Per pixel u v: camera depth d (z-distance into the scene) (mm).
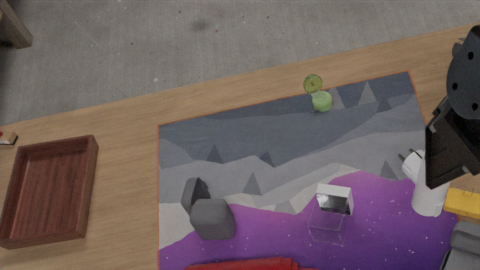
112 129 992
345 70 999
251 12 2557
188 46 2489
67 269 853
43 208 909
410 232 815
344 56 1018
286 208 861
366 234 821
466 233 741
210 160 929
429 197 635
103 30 2616
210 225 795
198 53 2457
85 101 2386
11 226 893
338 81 988
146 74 2427
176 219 876
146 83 2398
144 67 2452
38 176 945
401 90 958
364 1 2504
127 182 927
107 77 2447
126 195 913
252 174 903
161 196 902
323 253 814
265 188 886
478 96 409
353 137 918
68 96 2414
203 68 2404
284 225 847
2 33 2695
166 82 2387
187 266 773
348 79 987
